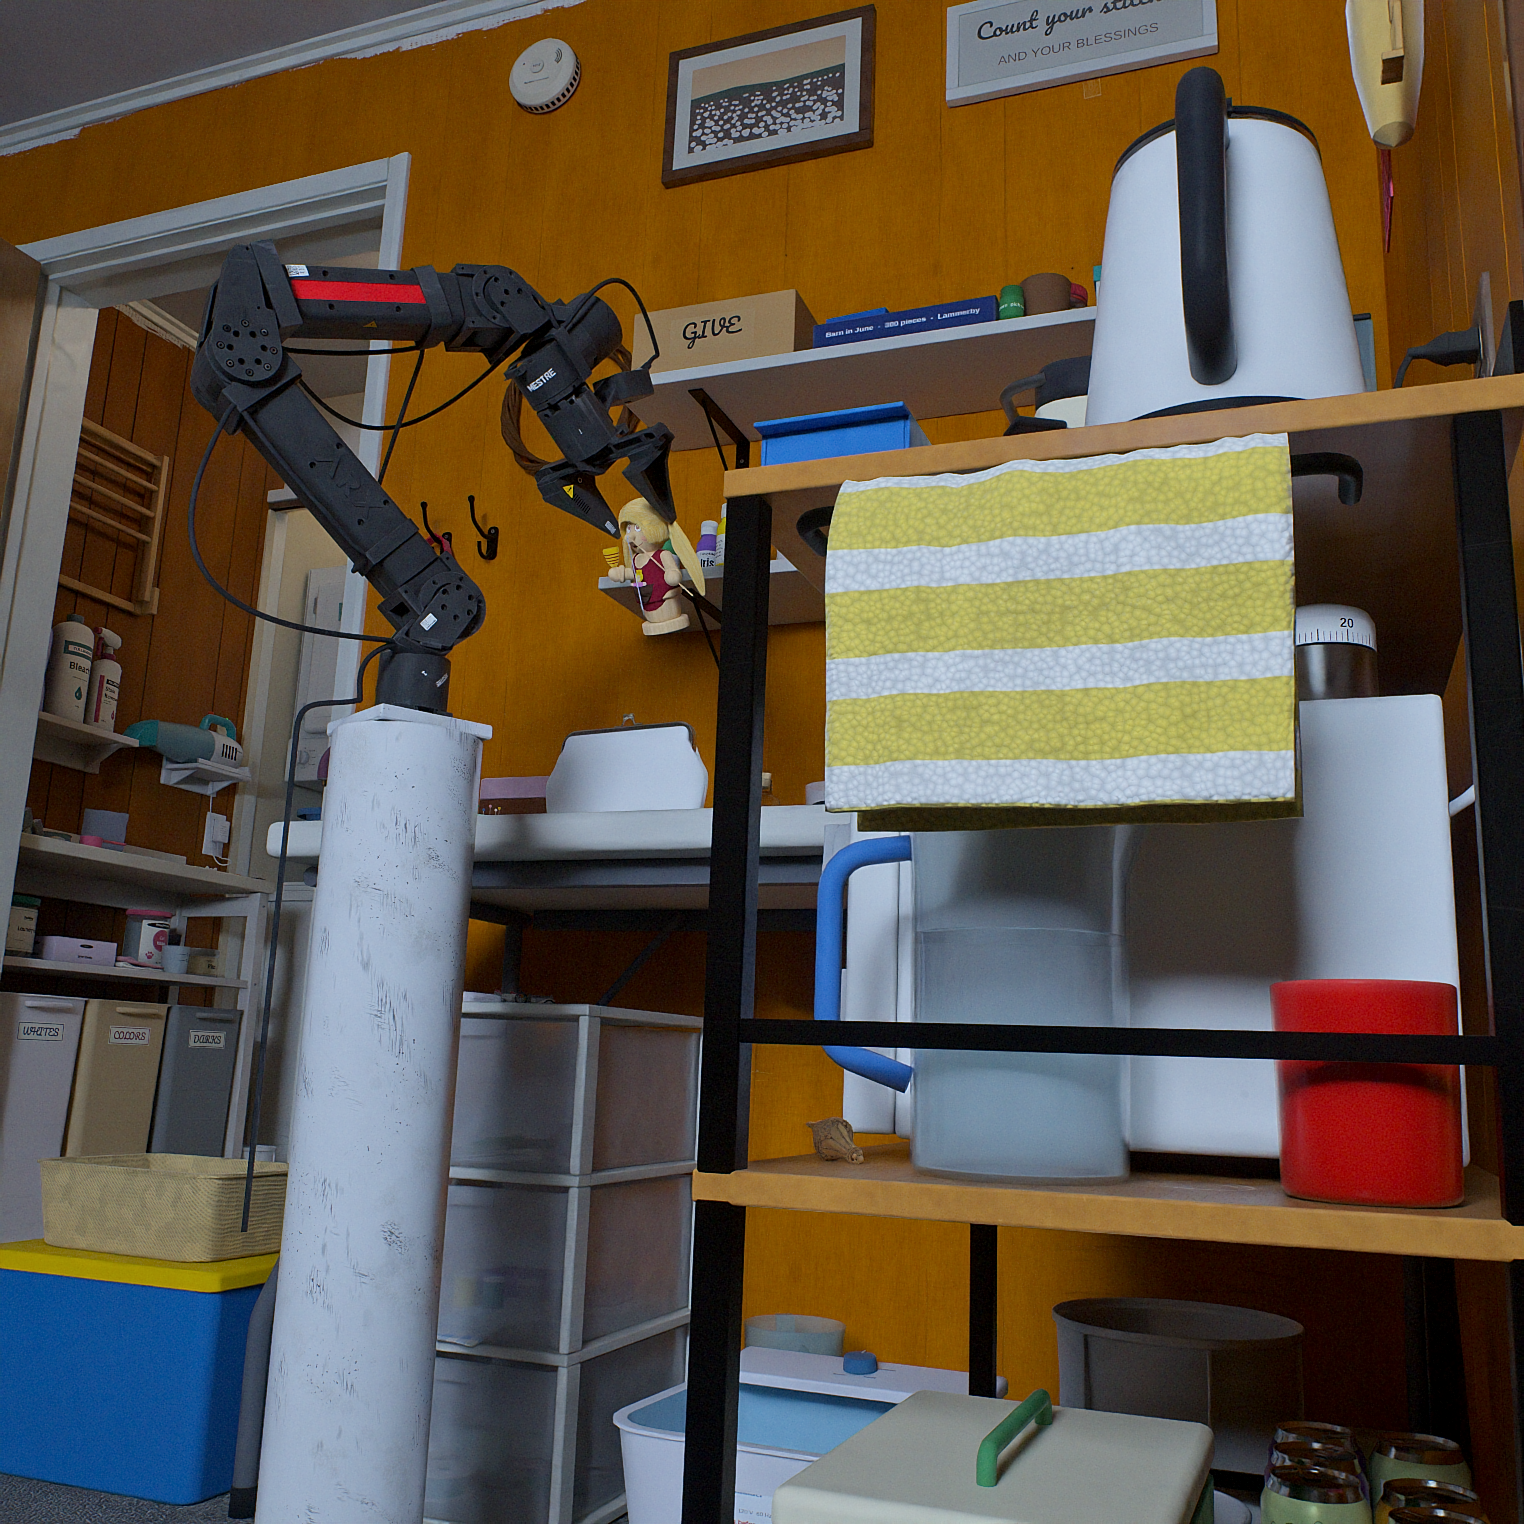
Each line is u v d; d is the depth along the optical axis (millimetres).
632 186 2396
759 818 731
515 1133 2111
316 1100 1109
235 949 3942
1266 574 583
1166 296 763
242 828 3988
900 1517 647
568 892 1836
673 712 2160
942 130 2200
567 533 2298
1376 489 715
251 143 2757
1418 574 831
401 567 1218
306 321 1217
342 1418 1054
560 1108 2093
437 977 1145
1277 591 581
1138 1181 709
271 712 4132
